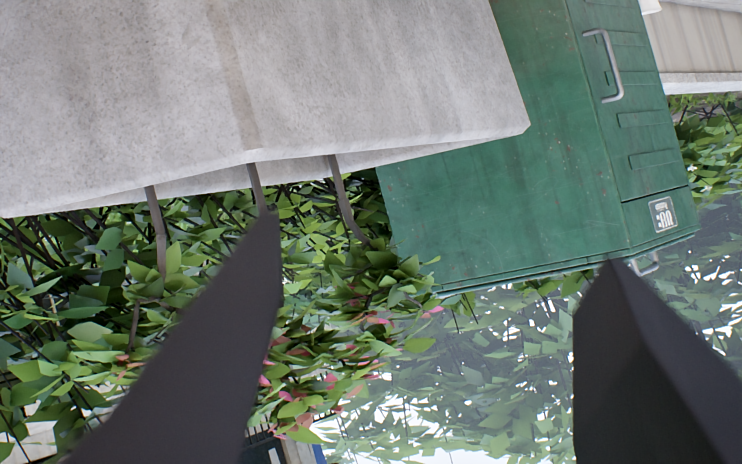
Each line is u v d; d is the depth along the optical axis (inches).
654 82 130.05
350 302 104.17
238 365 4.81
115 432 4.36
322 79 85.26
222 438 4.43
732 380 5.26
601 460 5.65
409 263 104.32
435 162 120.27
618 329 5.69
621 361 5.58
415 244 121.11
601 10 123.12
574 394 6.01
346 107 86.61
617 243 114.30
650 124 125.87
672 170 128.16
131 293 89.12
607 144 115.30
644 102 126.39
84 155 81.38
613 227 114.41
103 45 81.00
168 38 79.30
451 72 100.71
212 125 78.09
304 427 96.53
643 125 124.43
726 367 5.34
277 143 78.91
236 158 77.77
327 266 110.05
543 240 116.73
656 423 5.25
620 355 5.61
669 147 129.18
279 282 5.34
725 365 5.35
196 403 4.57
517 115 108.21
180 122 78.89
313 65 84.89
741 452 4.84
